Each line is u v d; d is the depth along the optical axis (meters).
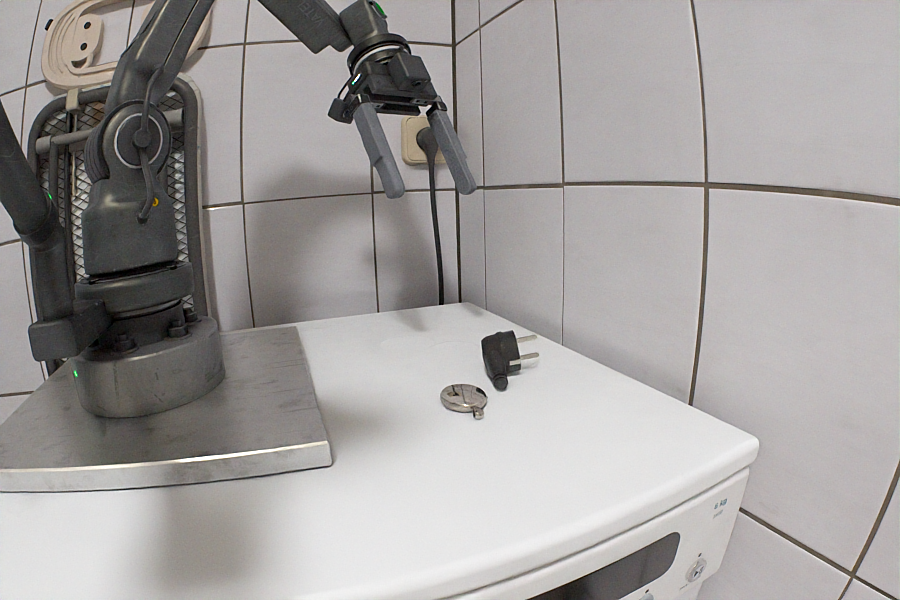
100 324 0.268
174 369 0.308
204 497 0.236
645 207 0.407
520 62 0.555
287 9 0.415
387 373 0.443
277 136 0.650
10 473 0.186
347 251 0.734
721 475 0.270
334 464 0.285
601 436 0.314
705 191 0.341
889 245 0.202
